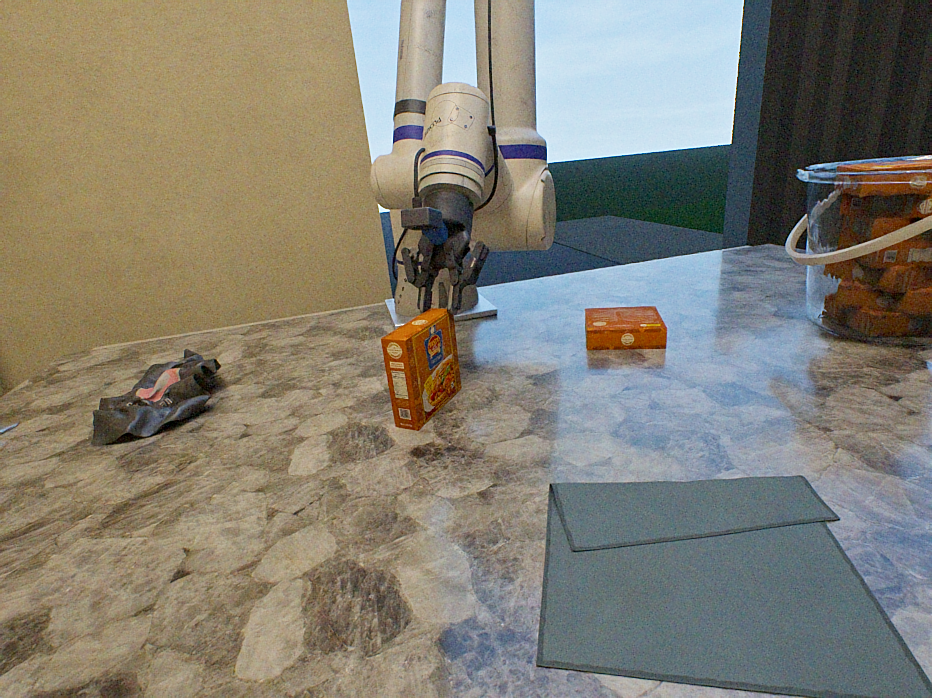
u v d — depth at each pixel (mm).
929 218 647
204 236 1494
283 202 1518
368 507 519
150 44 1314
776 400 646
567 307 1104
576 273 1403
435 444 622
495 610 388
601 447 583
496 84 936
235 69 1379
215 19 1332
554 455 576
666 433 598
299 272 1596
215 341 1106
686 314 989
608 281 1279
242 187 1477
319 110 1463
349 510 517
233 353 1018
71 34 1268
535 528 468
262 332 1137
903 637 338
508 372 806
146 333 1540
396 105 905
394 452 613
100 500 575
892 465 505
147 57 1322
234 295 1569
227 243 1516
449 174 707
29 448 711
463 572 426
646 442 584
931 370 684
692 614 368
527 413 674
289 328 1147
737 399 658
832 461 520
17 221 1366
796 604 367
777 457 535
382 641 371
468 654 355
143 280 1491
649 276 1288
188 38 1330
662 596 384
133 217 1432
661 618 367
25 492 605
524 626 372
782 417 607
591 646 351
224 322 1588
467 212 722
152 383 880
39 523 545
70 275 1439
